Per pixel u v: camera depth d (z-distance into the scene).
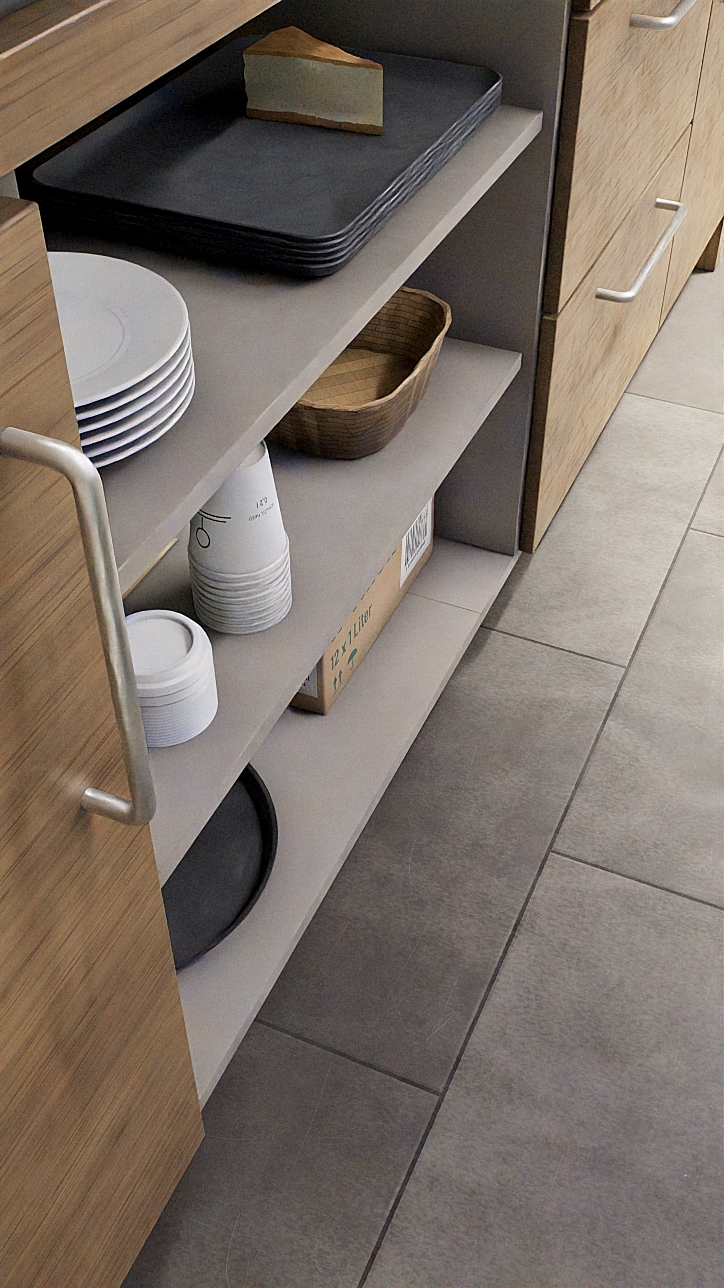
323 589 1.078
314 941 1.273
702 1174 1.100
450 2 1.164
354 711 1.349
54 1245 0.797
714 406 1.982
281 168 1.036
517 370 1.362
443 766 1.442
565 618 1.624
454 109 1.127
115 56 0.518
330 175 1.025
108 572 0.549
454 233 1.305
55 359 0.542
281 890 1.181
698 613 1.630
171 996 0.862
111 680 0.592
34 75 0.476
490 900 1.308
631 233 1.552
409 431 1.251
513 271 1.305
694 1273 1.040
